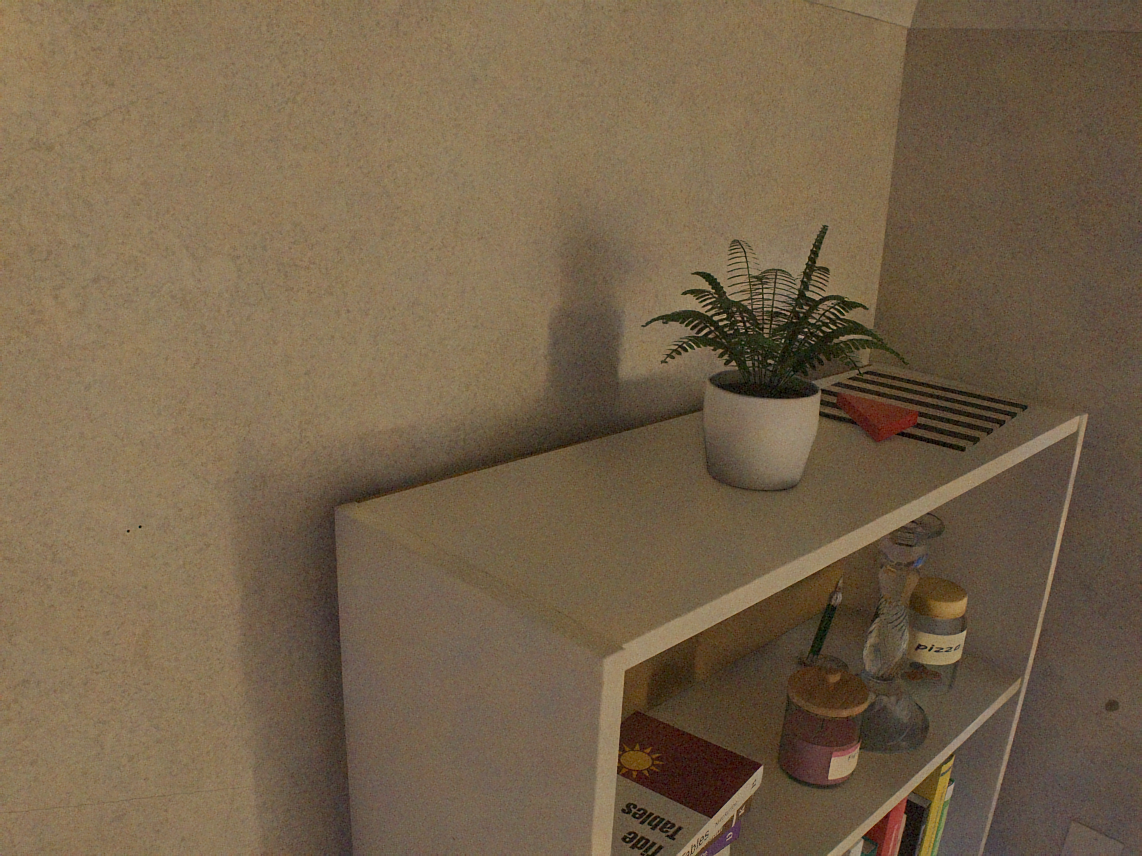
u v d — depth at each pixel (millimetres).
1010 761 1220
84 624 613
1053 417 1017
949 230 1154
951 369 1187
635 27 824
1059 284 1071
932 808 1086
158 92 562
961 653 1087
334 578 750
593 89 809
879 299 1240
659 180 895
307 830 793
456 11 694
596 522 692
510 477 770
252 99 605
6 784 598
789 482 767
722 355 766
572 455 826
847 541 694
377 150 680
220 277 622
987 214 1116
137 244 578
